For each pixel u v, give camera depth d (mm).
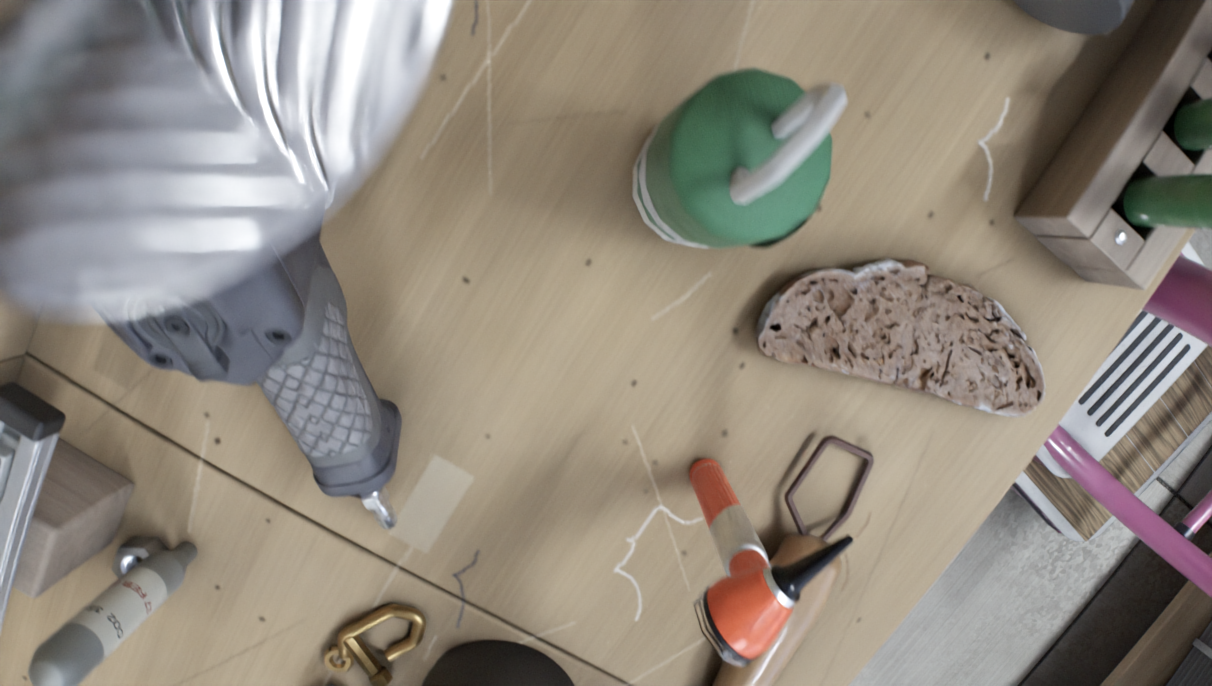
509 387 384
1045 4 323
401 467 393
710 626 260
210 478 387
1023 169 369
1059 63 353
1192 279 433
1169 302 446
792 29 341
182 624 413
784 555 396
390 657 417
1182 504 1438
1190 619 1270
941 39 346
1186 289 434
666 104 347
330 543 404
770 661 406
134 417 374
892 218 372
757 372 392
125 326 200
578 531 413
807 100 172
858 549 430
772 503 416
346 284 362
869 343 378
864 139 359
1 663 413
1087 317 396
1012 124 361
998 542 1425
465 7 327
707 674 449
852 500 414
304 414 300
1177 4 321
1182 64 309
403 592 416
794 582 259
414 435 388
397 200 352
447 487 399
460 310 370
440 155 347
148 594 336
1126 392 1049
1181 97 314
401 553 409
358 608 417
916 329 376
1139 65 331
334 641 423
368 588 414
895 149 361
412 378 379
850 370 380
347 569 409
